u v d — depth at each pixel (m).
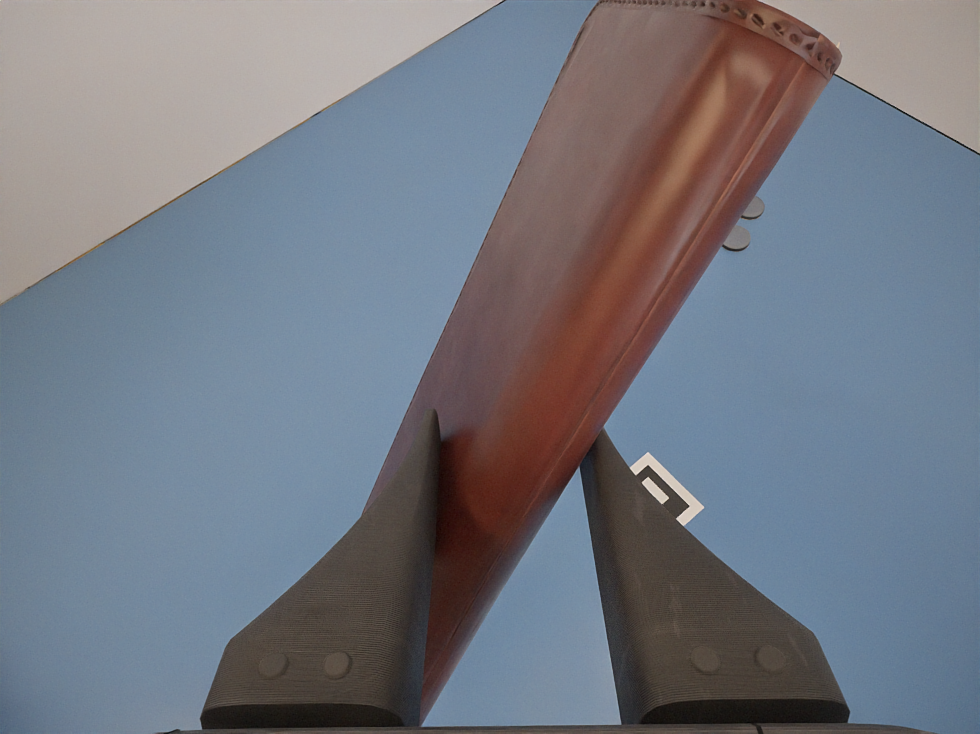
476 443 0.142
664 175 0.107
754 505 0.426
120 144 0.544
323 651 0.103
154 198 0.597
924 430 0.438
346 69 0.634
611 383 0.124
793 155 0.560
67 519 0.471
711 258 0.116
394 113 0.635
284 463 0.474
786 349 0.476
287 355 0.517
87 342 0.543
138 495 0.474
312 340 0.521
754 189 0.110
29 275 0.571
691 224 0.108
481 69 0.652
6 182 0.508
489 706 0.387
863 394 0.454
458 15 0.675
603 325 0.118
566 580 0.416
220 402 0.503
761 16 0.096
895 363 0.462
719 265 0.515
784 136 0.104
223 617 0.427
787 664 0.098
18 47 0.453
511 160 0.591
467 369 0.165
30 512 0.476
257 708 0.097
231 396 0.505
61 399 0.520
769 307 0.493
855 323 0.480
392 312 0.526
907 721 0.363
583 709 0.382
